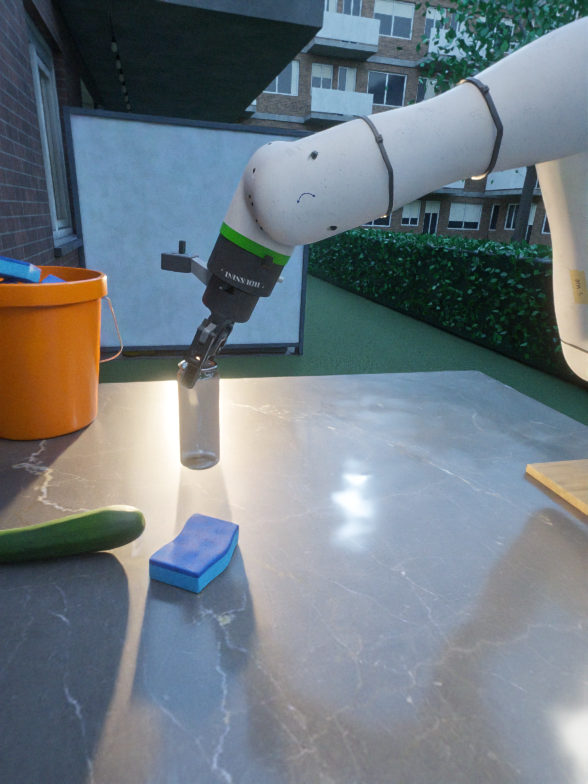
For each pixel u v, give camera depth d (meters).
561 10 10.603
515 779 0.378
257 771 0.373
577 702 0.440
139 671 0.447
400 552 0.619
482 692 0.443
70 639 0.476
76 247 3.567
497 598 0.553
